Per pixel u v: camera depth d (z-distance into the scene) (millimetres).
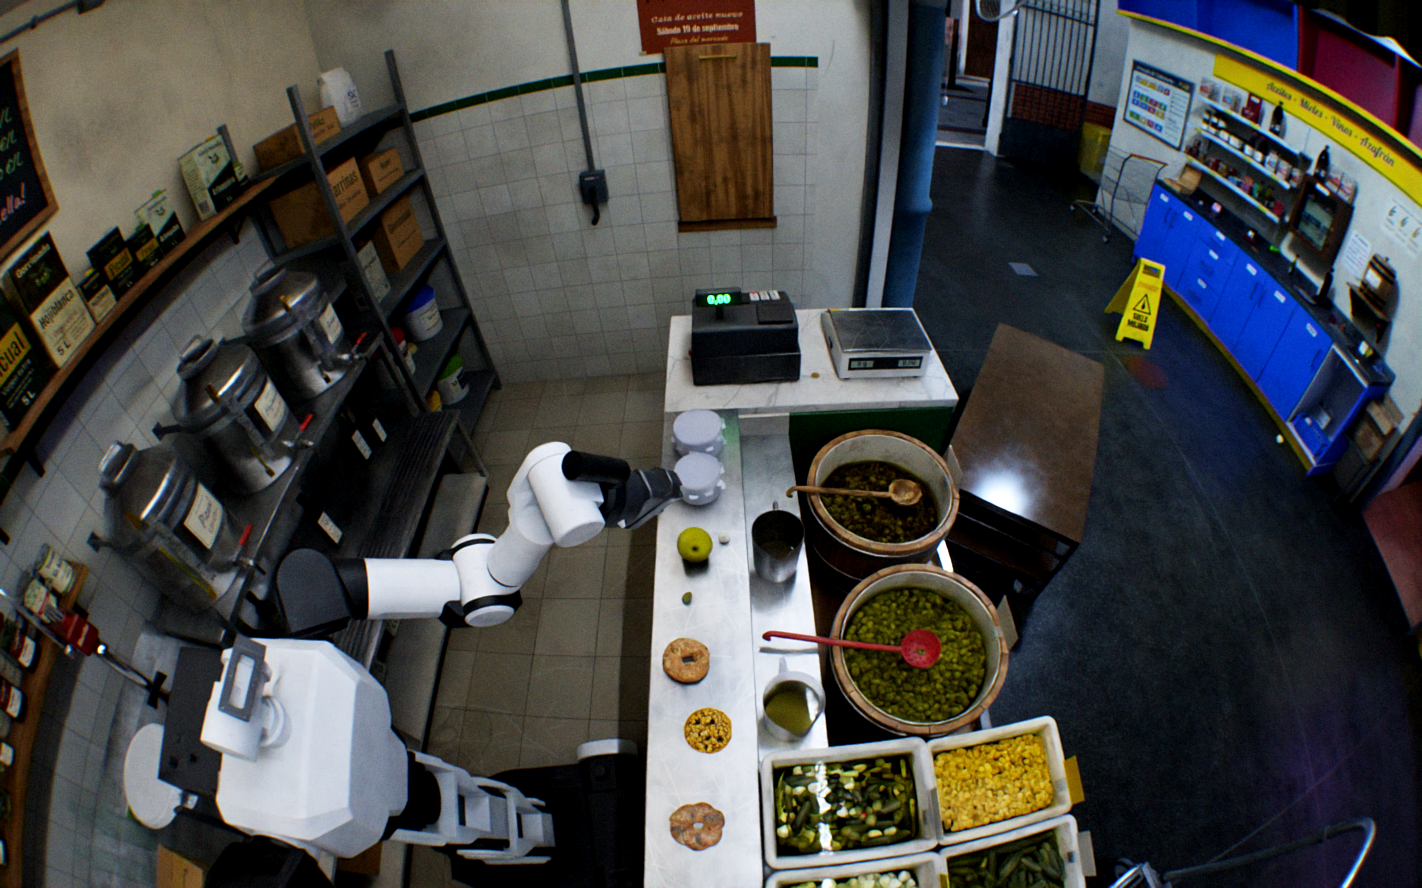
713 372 1491
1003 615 1046
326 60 1565
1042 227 4310
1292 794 992
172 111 882
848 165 2142
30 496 561
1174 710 1466
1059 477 1782
